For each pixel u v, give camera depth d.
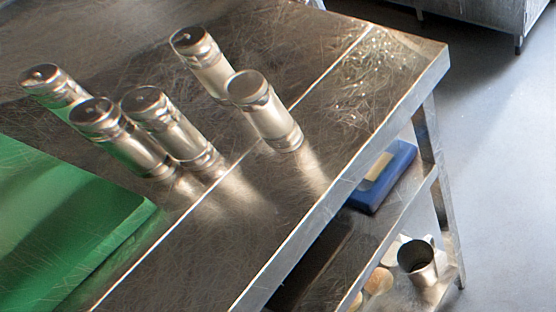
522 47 2.066
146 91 0.427
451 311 1.383
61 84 0.447
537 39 2.097
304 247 0.480
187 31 0.477
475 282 1.435
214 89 0.515
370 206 0.727
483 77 1.957
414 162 0.805
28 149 0.490
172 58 0.600
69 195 0.456
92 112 0.412
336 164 0.500
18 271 0.411
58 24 0.643
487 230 1.538
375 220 0.739
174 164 0.496
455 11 1.903
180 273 0.429
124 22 0.644
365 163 0.531
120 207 0.448
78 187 0.462
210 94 0.530
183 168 0.498
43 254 0.420
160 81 0.576
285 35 0.625
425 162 0.805
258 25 0.638
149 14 0.654
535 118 1.822
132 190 0.482
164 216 0.464
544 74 1.965
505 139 1.762
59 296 0.410
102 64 0.595
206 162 0.494
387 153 0.773
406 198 0.763
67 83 0.451
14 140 0.497
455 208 1.588
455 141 1.757
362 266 0.694
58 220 0.440
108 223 0.438
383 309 1.170
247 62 0.595
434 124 0.729
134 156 0.451
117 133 0.425
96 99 0.421
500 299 1.403
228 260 0.436
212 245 0.445
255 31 0.631
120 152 0.441
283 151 0.503
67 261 0.416
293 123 0.490
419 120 0.703
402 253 1.127
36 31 0.634
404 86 0.568
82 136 0.499
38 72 0.441
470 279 1.440
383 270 1.200
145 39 0.623
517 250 1.496
